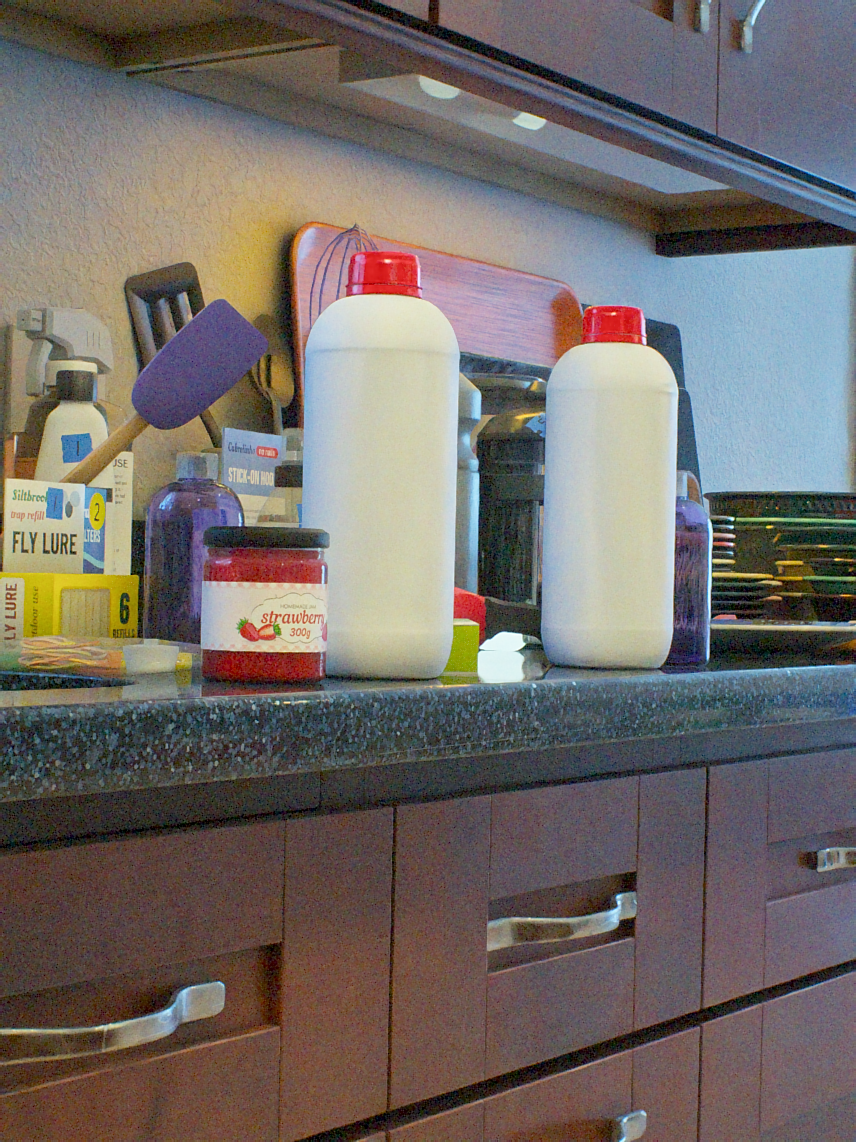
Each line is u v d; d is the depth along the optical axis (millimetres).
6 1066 932
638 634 1404
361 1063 1132
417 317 1196
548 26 1859
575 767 1350
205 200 1996
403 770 1196
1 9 1762
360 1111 1132
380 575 1186
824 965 1614
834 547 2119
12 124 1792
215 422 1953
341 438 1191
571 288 2497
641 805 1376
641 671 1385
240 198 2038
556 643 1419
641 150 2055
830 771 1617
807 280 3075
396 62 1725
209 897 1029
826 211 2363
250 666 1113
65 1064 962
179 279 1950
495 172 2377
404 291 1211
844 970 1666
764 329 2963
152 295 1928
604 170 2259
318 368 1203
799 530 2360
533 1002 1273
